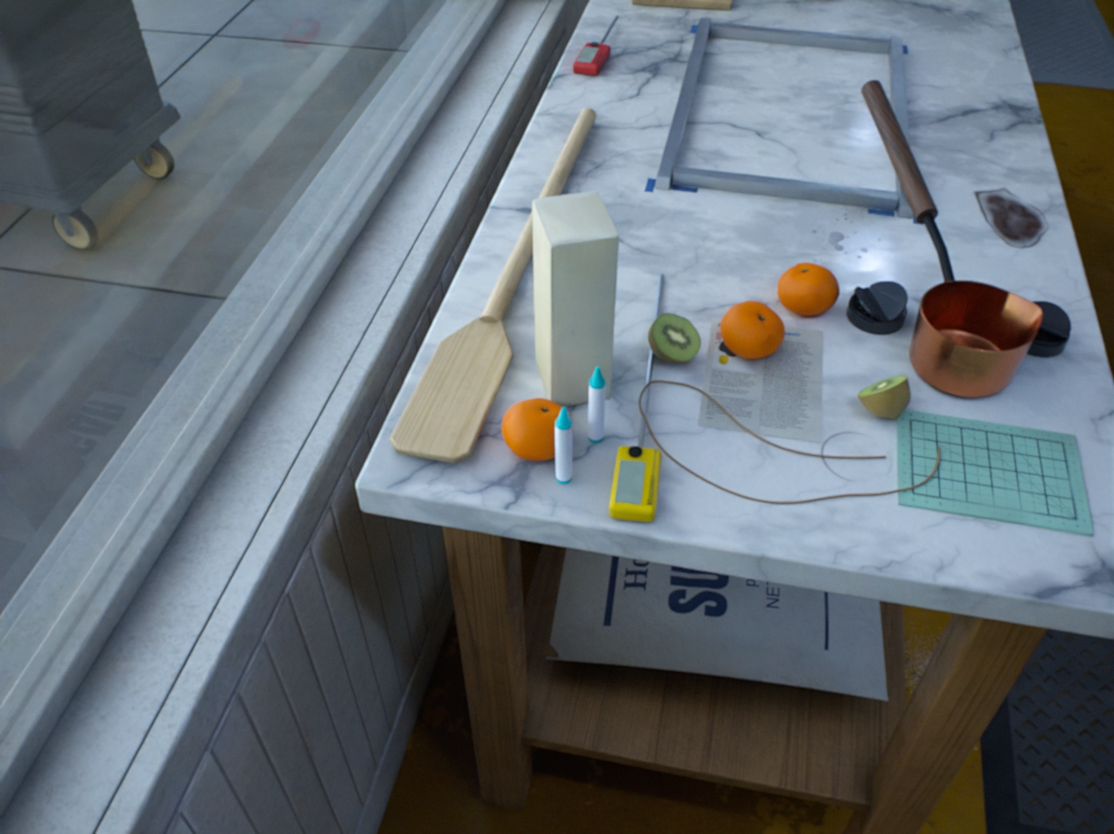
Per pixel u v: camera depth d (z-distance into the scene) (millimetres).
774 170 1371
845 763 1401
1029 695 1706
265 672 1056
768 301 1165
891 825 1345
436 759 1647
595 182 1351
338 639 1272
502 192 1335
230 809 1015
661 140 1431
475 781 1620
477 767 1501
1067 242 1249
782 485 963
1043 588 874
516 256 1191
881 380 1042
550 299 935
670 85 1552
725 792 1603
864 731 1436
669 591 1477
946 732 1155
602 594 1484
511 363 1091
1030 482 958
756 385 1062
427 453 975
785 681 1435
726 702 1472
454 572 1142
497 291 1144
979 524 926
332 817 1345
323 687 1239
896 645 1538
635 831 1559
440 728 1687
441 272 1495
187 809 921
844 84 1554
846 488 959
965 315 1098
